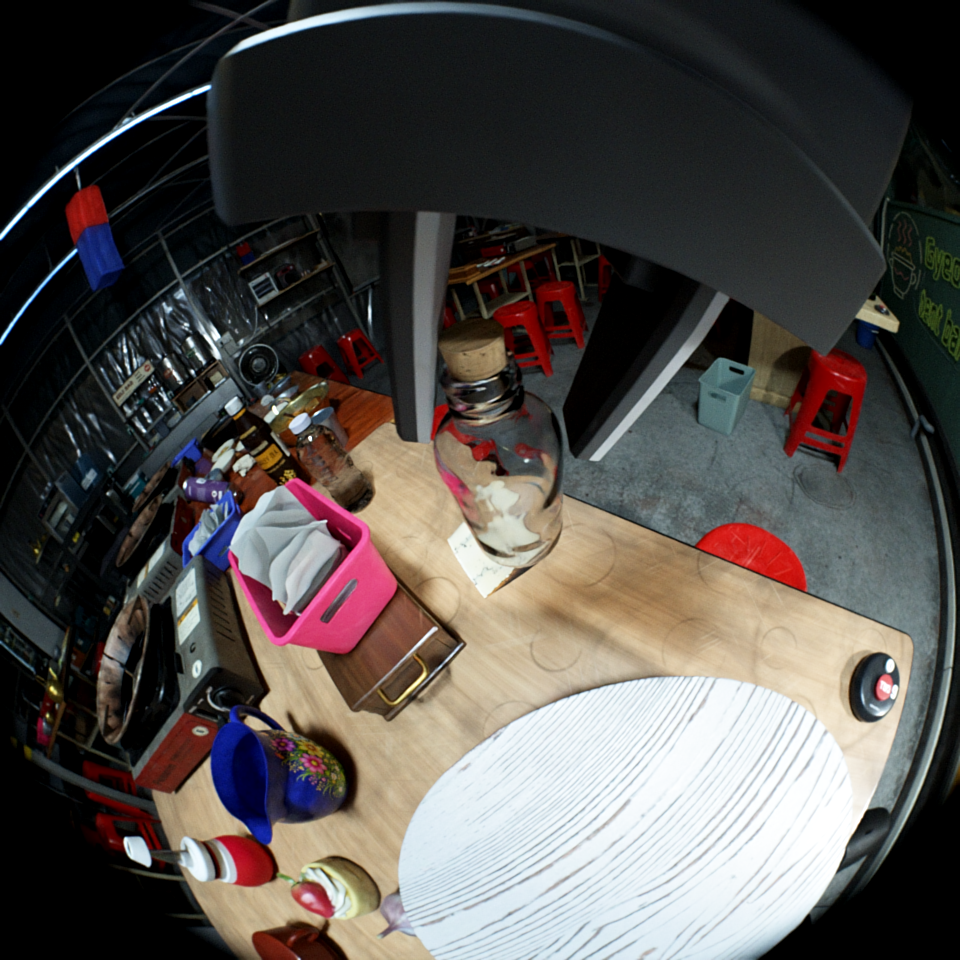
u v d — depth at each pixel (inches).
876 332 46.58
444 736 9.04
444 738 8.98
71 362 39.19
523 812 4.63
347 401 35.02
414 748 8.81
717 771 3.94
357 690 8.72
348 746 9.04
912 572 18.55
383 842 5.72
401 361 2.25
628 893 2.13
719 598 9.80
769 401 52.48
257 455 20.43
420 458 21.30
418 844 4.13
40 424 30.26
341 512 10.29
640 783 4.48
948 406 17.07
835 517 32.23
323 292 113.24
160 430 66.21
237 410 18.63
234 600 16.41
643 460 53.84
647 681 6.32
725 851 2.13
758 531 21.30
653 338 2.05
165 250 56.05
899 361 37.84
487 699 9.84
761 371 50.74
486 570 13.59
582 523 14.30
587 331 97.03
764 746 3.82
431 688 10.58
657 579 11.31
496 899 2.64
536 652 10.75
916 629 13.33
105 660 7.51
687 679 5.97
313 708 10.47
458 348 2.55
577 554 13.27
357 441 27.32
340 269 115.47
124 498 56.45
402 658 9.37
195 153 38.34
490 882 3.10
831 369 30.42
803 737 3.39
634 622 10.44
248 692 10.14
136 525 22.77
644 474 51.66
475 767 5.77
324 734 9.49
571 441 3.51
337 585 8.55
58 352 32.31
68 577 35.82
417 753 8.64
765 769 3.36
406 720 9.72
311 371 109.39
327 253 106.97
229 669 9.78
